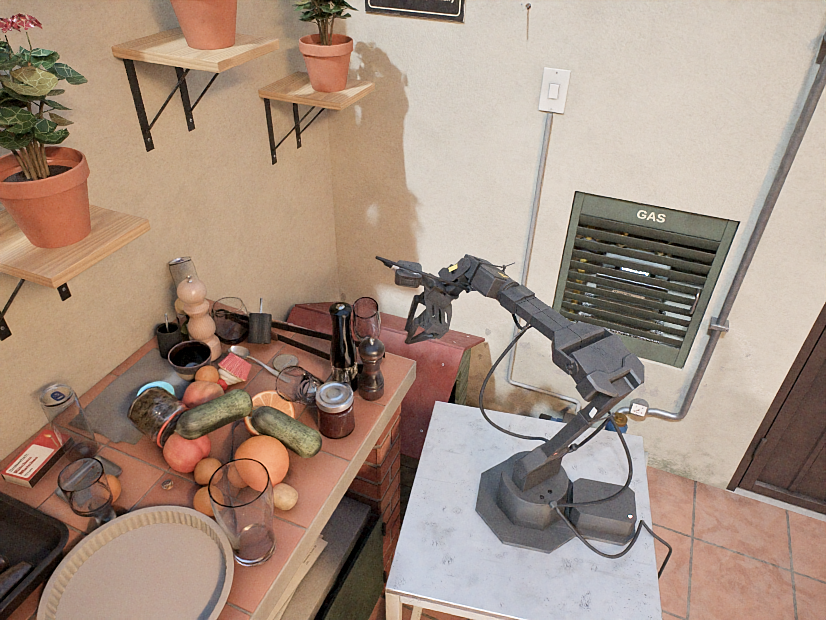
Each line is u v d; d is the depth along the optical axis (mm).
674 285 1819
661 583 1880
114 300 1325
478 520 1150
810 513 2093
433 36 1689
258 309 1875
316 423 1244
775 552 1971
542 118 1694
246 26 1498
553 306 2032
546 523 1118
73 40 1083
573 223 1838
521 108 1702
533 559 1088
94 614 922
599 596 1035
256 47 1170
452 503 1180
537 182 1785
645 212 1733
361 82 1669
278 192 1815
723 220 1659
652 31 1471
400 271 1089
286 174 1831
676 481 2192
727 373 1904
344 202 2134
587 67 1574
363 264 2258
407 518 1151
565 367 873
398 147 1926
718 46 1434
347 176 2067
